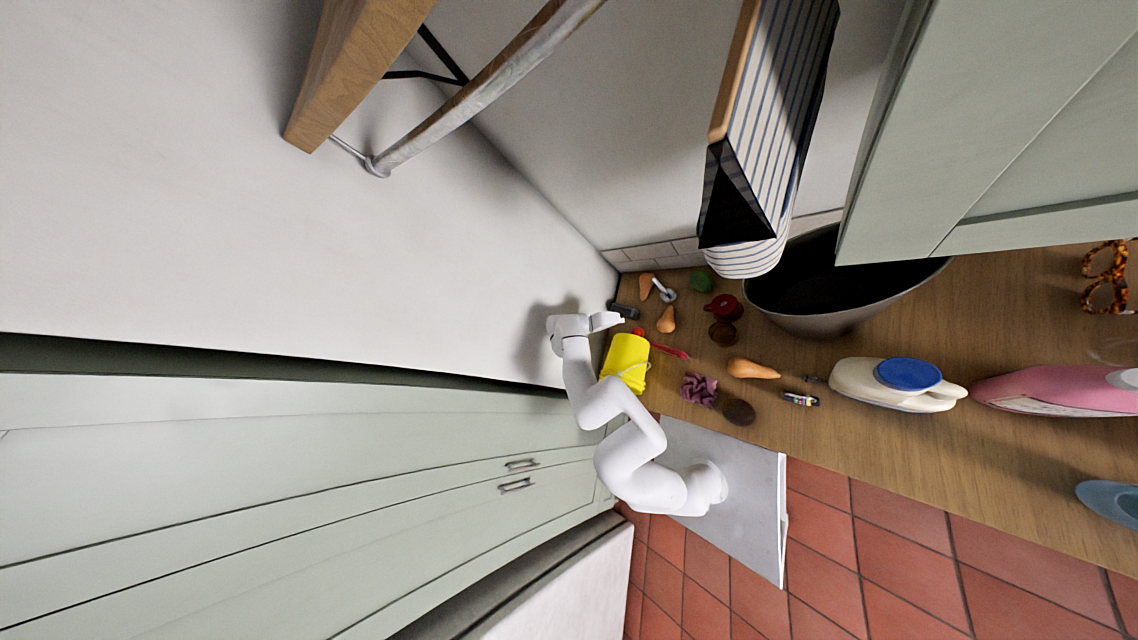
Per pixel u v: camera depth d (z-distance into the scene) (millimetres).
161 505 577
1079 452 628
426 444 854
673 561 1643
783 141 275
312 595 729
